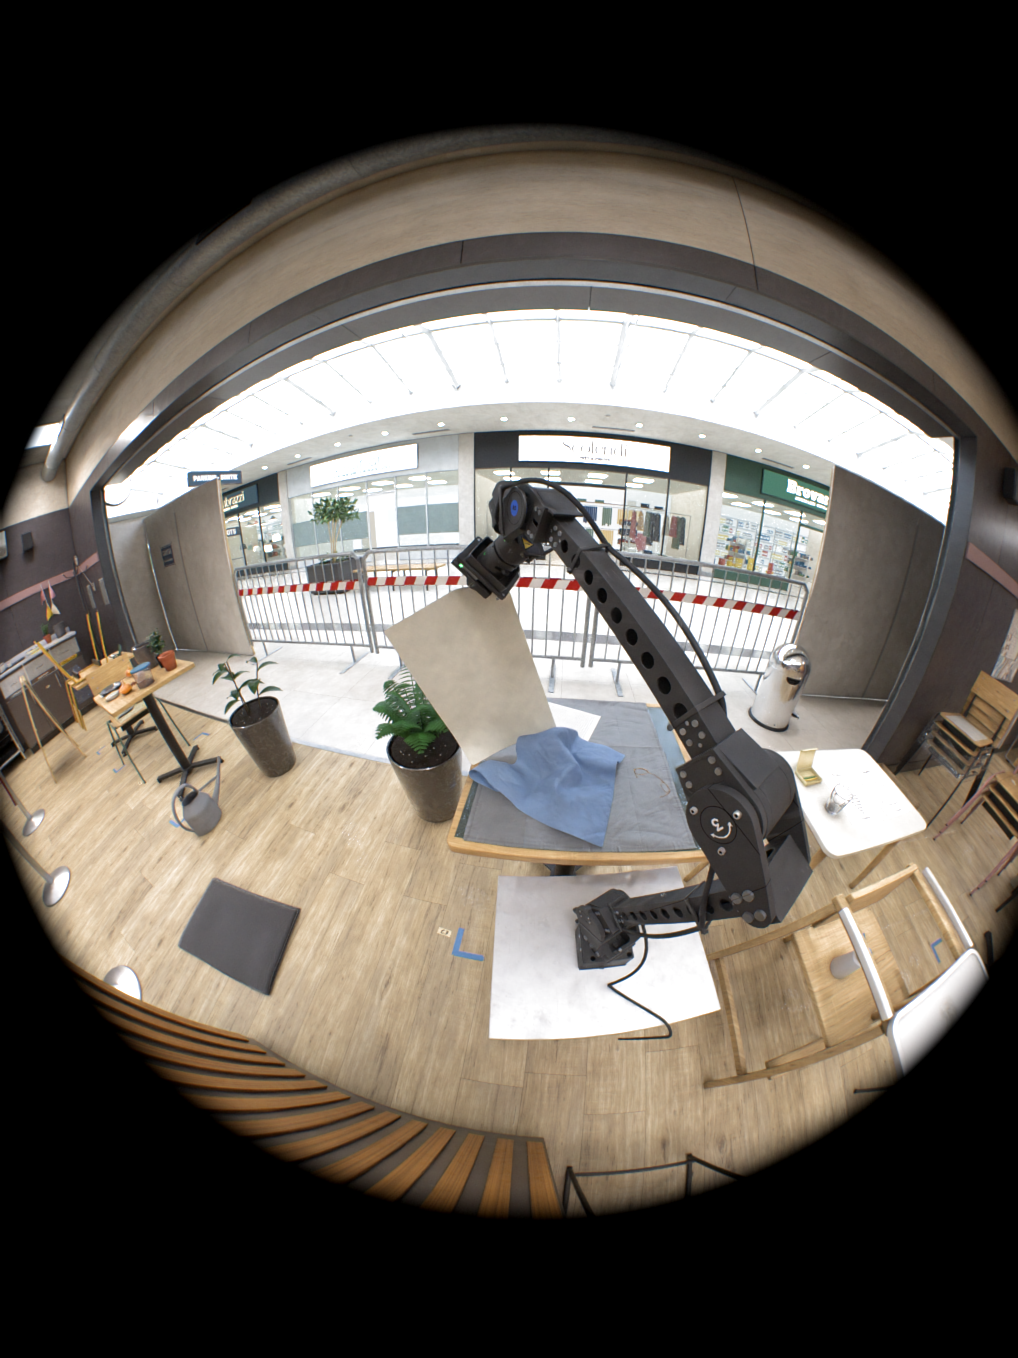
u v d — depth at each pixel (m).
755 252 0.364
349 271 0.546
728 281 0.487
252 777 1.457
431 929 0.923
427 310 0.874
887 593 1.882
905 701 1.209
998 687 0.670
